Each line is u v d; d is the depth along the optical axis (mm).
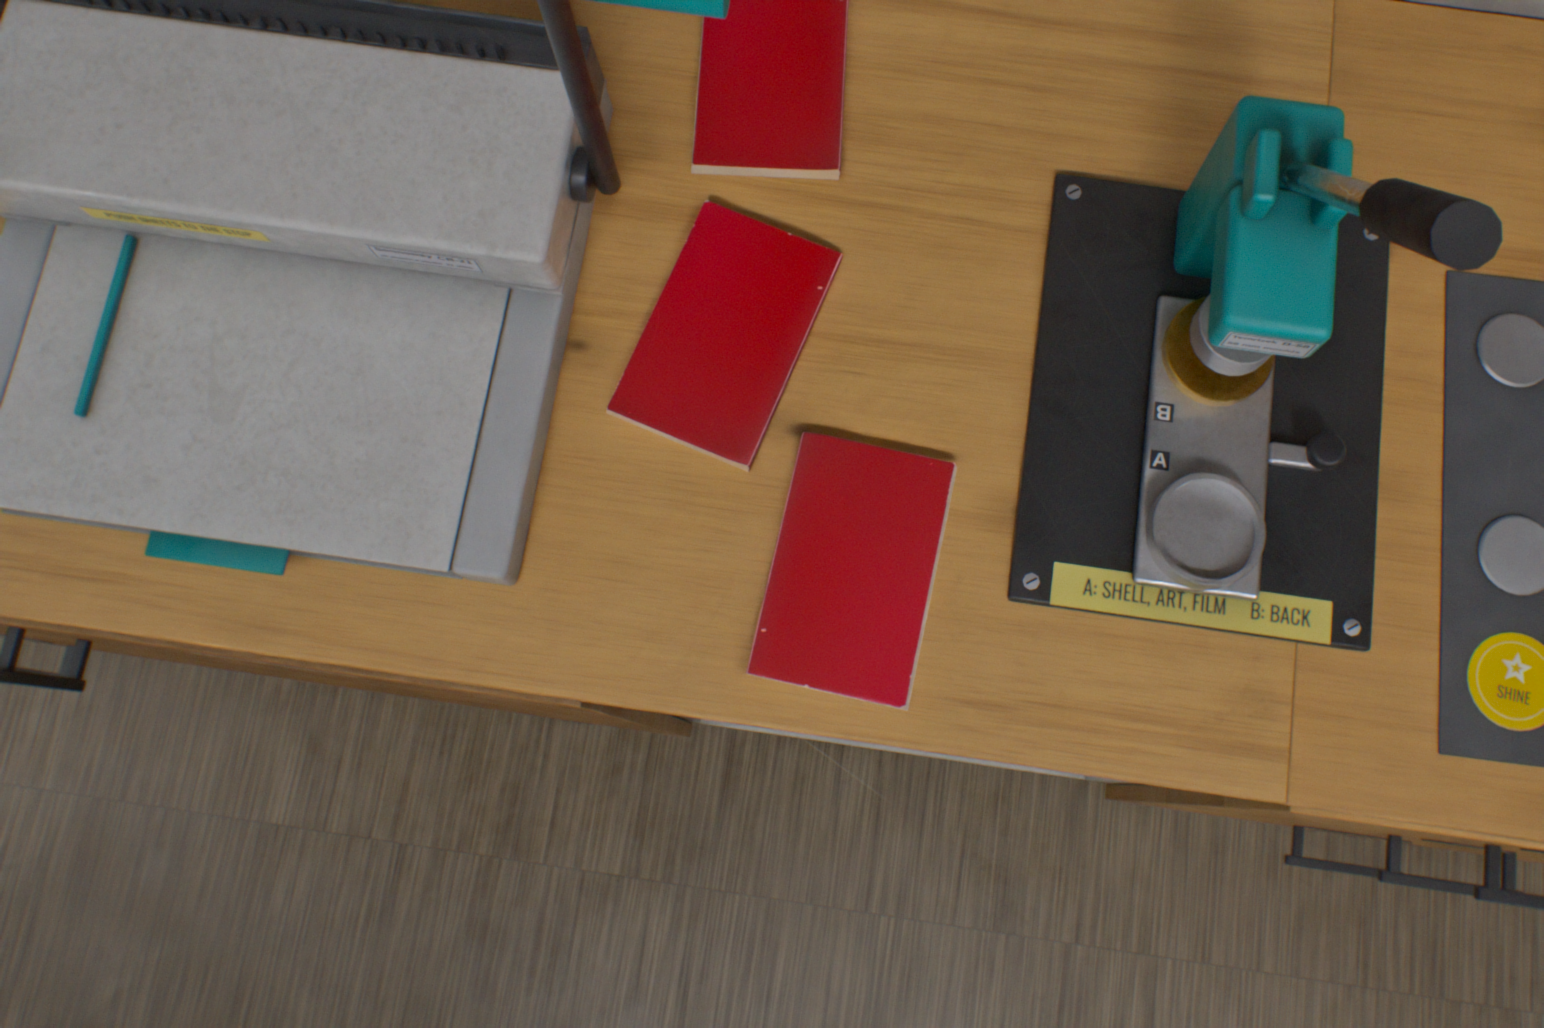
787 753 1898
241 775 1884
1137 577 1037
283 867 1854
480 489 1032
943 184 1143
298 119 1027
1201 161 1151
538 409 1050
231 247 1078
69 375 1051
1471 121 1162
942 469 1066
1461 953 1843
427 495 1031
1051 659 1047
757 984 1824
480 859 1859
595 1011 1814
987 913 1849
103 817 1868
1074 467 1072
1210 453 1061
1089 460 1074
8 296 1066
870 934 1841
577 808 1877
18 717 1900
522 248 1003
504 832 1868
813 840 1870
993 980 1828
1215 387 1061
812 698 1038
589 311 1112
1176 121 1160
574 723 1905
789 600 1040
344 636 1046
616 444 1085
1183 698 1041
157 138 1022
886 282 1121
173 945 1828
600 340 1106
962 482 1080
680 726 1693
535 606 1053
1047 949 1838
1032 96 1164
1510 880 1323
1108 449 1076
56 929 1832
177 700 1908
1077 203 1127
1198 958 1838
